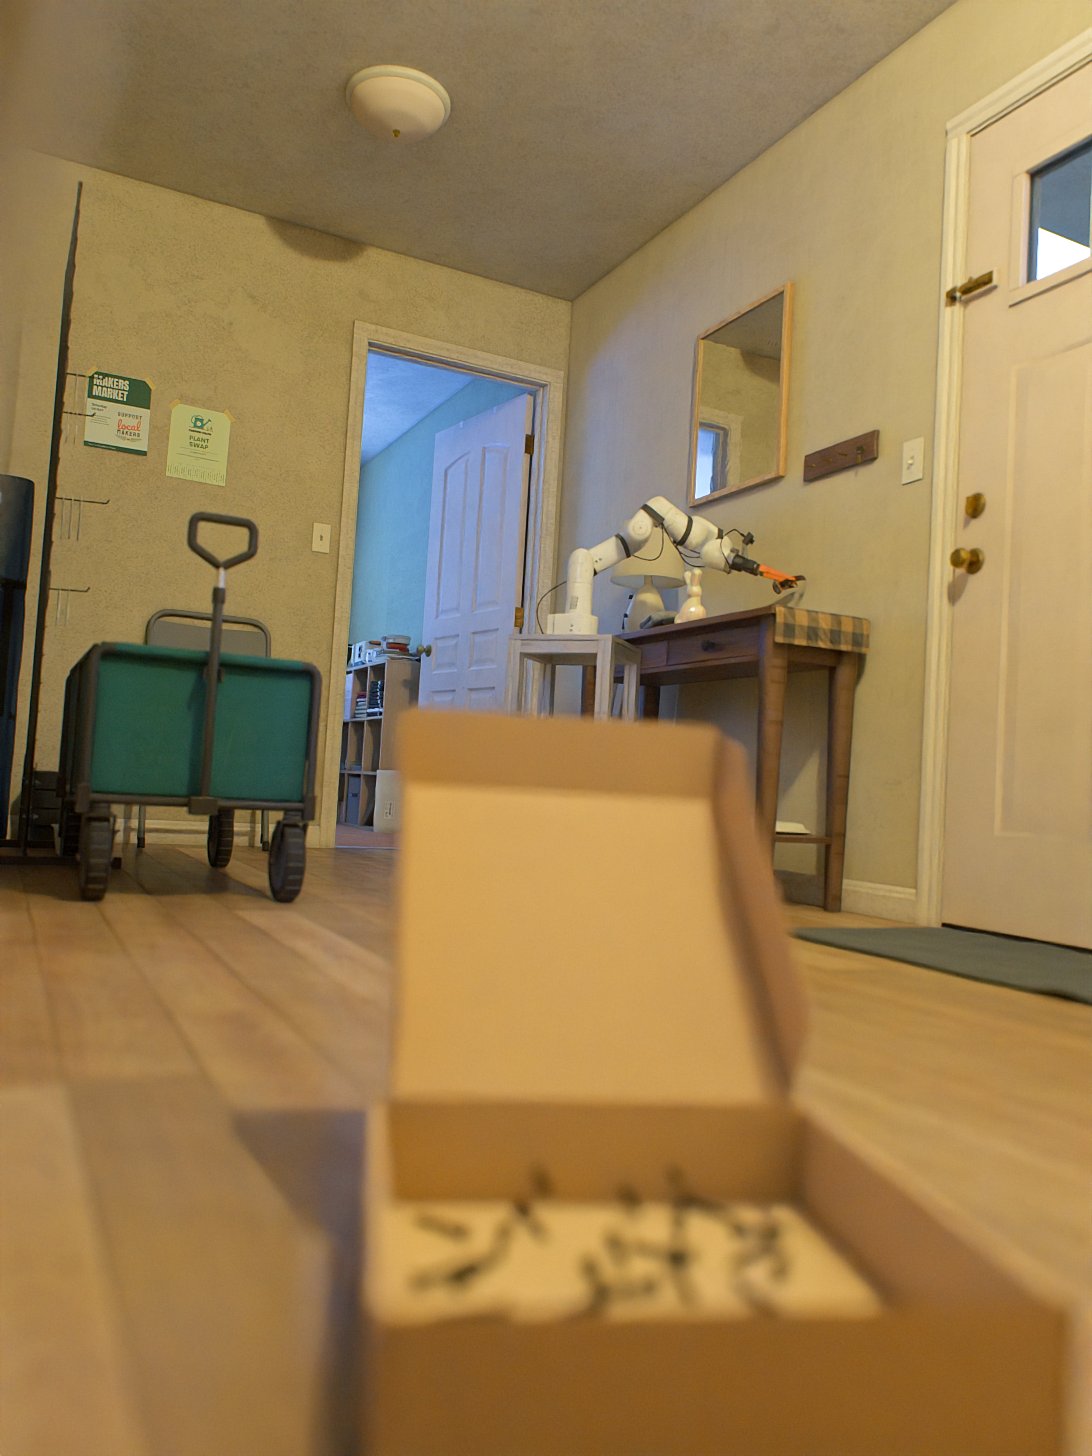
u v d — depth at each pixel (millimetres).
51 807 3588
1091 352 2454
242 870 3150
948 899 2697
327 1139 887
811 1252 715
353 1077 1073
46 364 3873
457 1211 749
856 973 1908
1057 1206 831
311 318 4304
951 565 2693
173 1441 480
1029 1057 1332
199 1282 629
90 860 2218
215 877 2909
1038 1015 1612
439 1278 634
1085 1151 971
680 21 3028
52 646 3863
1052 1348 496
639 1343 468
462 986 834
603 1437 464
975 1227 780
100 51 3302
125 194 4003
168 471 4049
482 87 3367
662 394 4082
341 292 4360
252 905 2363
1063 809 2428
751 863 913
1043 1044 1412
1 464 3802
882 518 2998
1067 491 2480
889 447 2995
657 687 3855
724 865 968
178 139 3743
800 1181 793
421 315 4511
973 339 2759
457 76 3321
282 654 4225
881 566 2988
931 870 2737
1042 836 2473
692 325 3933
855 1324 483
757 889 895
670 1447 468
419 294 4509
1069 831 2416
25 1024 1206
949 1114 1063
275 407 4233
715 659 3111
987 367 2712
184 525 4072
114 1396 511
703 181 3813
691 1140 789
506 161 3761
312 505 4290
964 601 2722
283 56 3275
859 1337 483
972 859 2640
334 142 3707
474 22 3080
